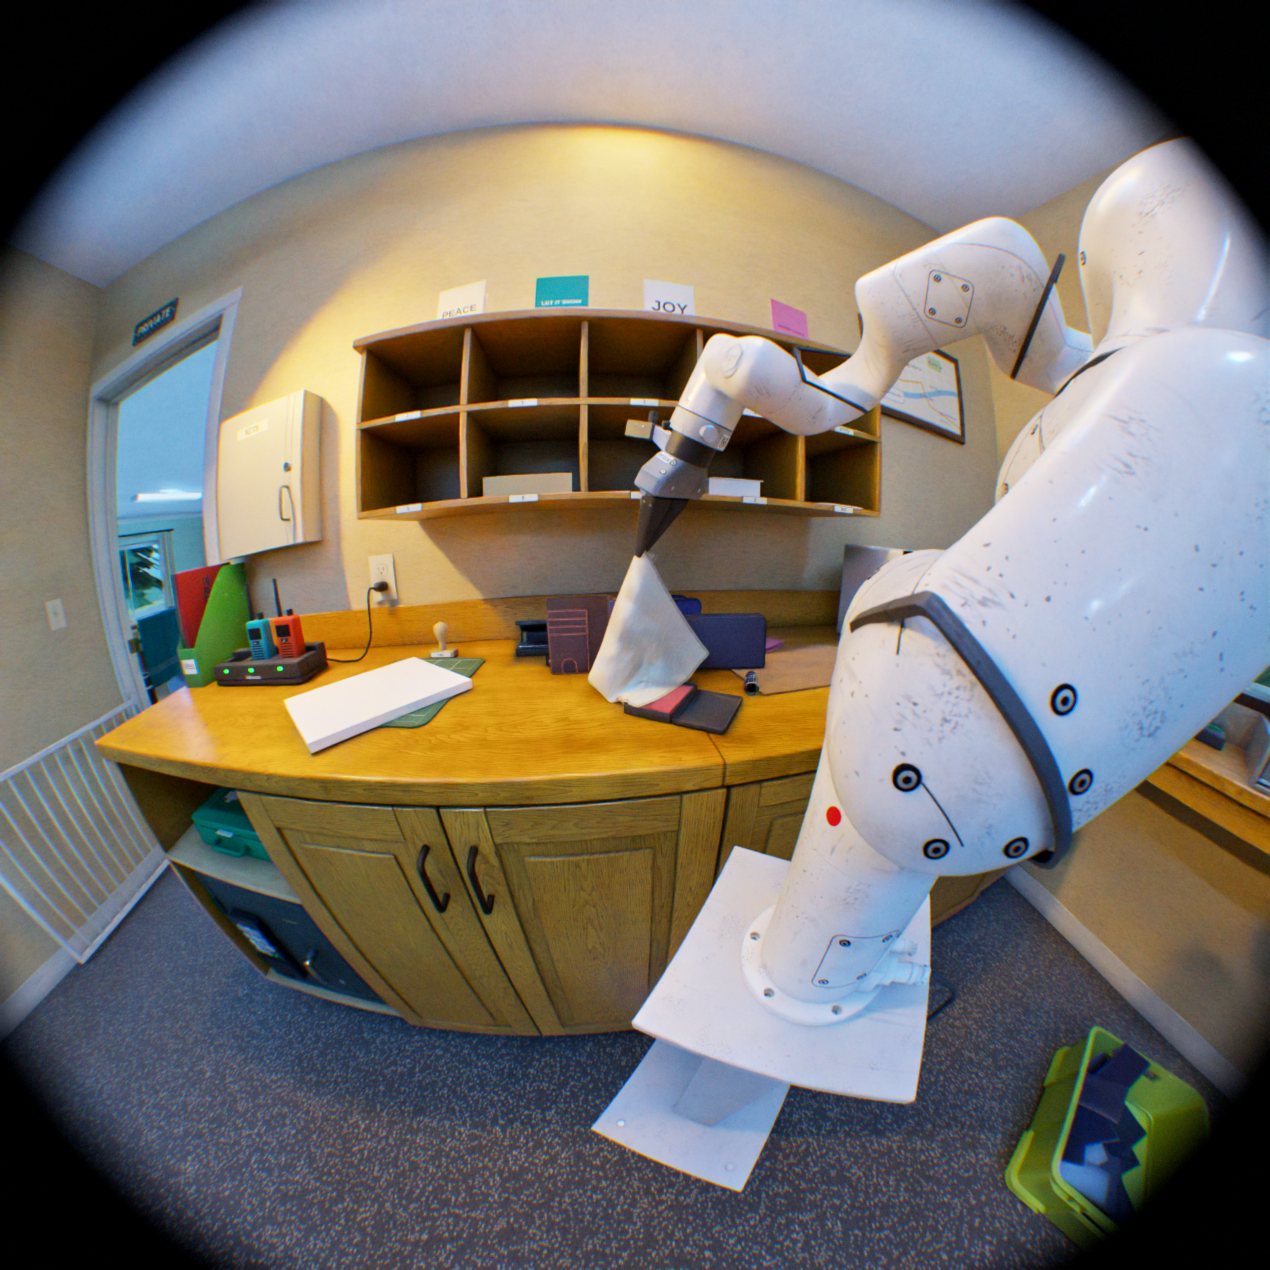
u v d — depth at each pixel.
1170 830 0.308
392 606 0.827
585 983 0.541
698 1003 0.212
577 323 0.509
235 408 0.575
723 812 0.444
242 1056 0.291
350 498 0.747
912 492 0.960
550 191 0.547
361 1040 0.521
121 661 0.661
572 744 0.453
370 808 0.372
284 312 0.516
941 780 0.068
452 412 0.517
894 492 0.952
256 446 0.572
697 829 0.445
